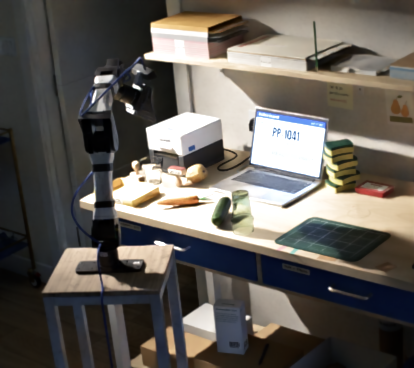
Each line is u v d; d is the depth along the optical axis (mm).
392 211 3284
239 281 4229
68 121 4749
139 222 3462
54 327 3018
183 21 3702
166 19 3762
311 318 4042
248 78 3833
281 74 3394
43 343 4524
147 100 3329
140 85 3304
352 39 3482
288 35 3648
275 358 3625
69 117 4749
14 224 5114
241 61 3511
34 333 4616
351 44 3458
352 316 3903
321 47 3438
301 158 3582
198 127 3730
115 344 3833
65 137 4794
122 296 2956
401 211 3277
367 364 3599
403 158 3514
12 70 4711
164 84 5186
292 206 3399
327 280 3060
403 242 3064
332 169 3453
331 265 2988
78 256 3191
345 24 3479
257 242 3163
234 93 3902
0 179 5061
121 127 5013
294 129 3598
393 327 3556
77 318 3312
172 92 5241
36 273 5006
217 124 3796
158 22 3727
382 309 2963
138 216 3455
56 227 4876
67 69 4688
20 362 4385
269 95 3797
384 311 2960
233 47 3545
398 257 2974
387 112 3492
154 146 3778
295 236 3170
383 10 3364
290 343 3876
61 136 4796
